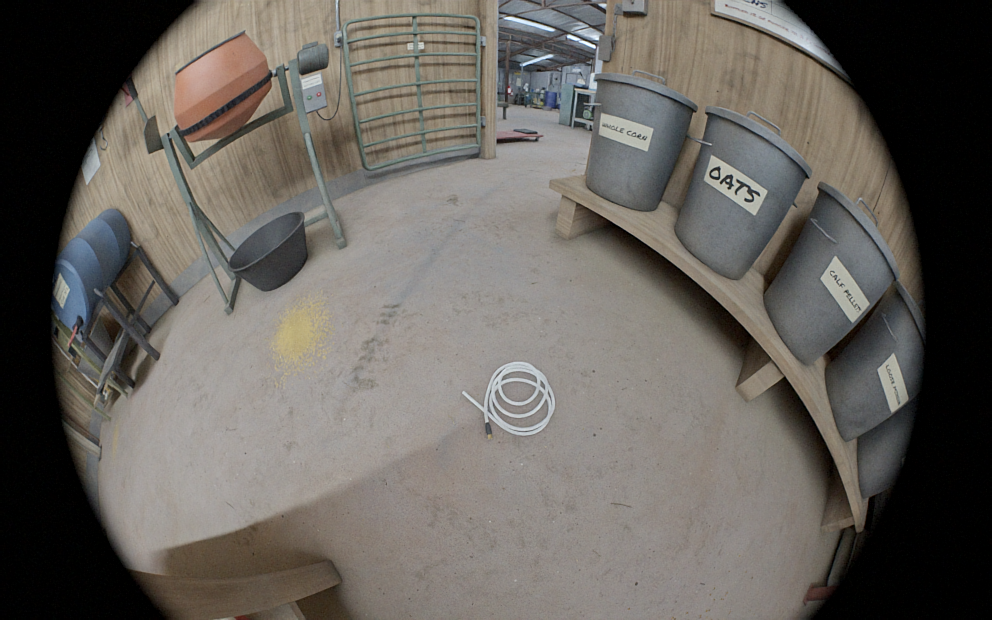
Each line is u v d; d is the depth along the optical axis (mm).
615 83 459
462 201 1250
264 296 821
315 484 424
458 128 1478
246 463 411
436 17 751
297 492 401
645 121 493
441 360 653
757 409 499
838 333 191
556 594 295
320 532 351
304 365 627
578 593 290
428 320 737
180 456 329
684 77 429
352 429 524
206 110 223
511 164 1731
